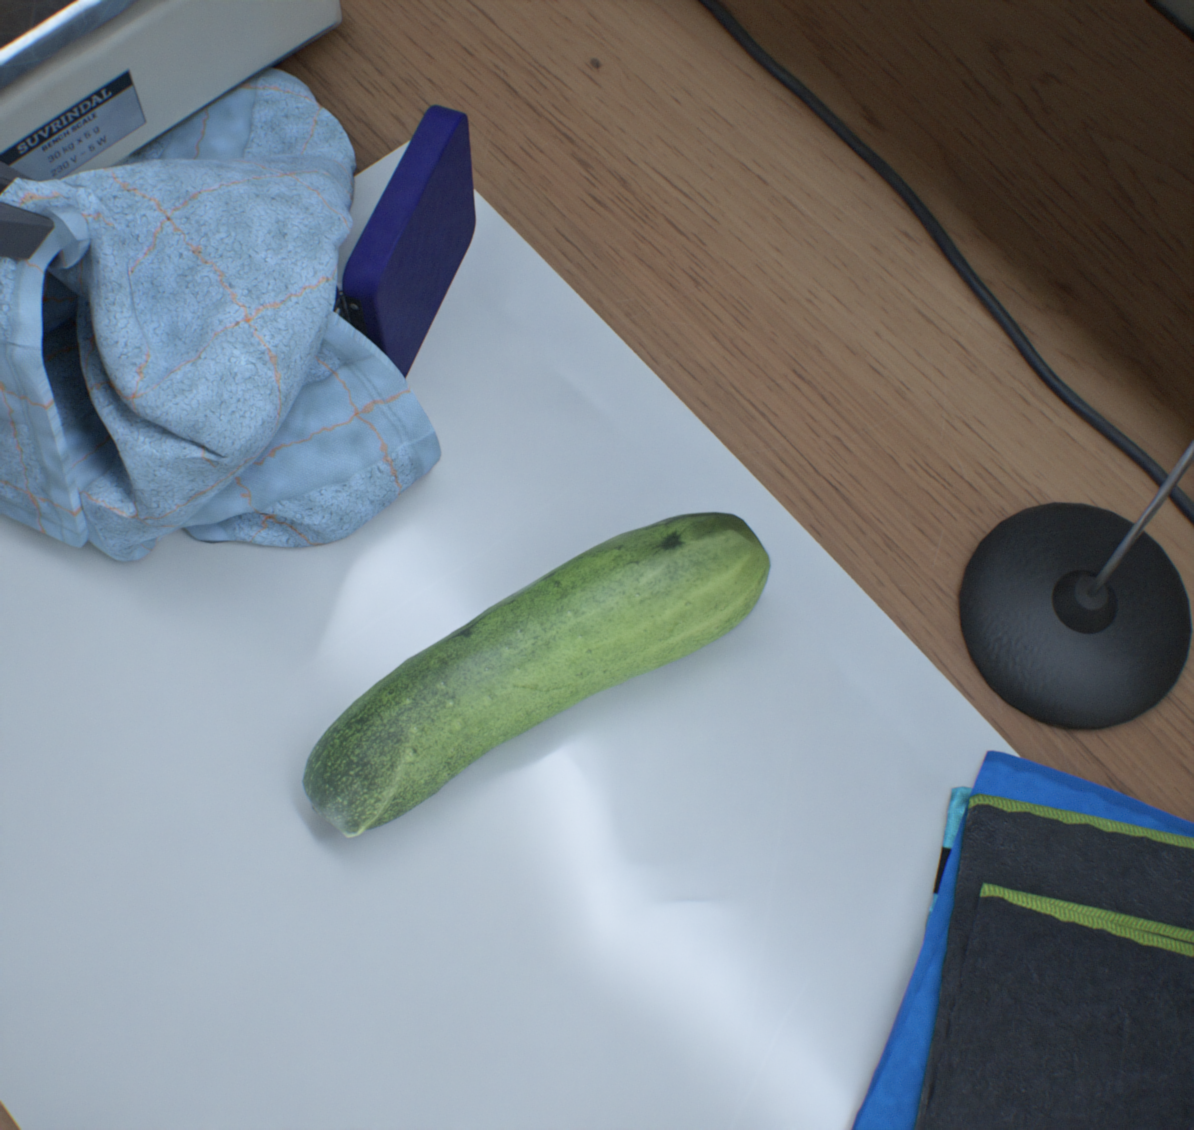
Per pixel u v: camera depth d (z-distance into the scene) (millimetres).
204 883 566
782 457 630
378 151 682
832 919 563
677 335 650
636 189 676
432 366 643
